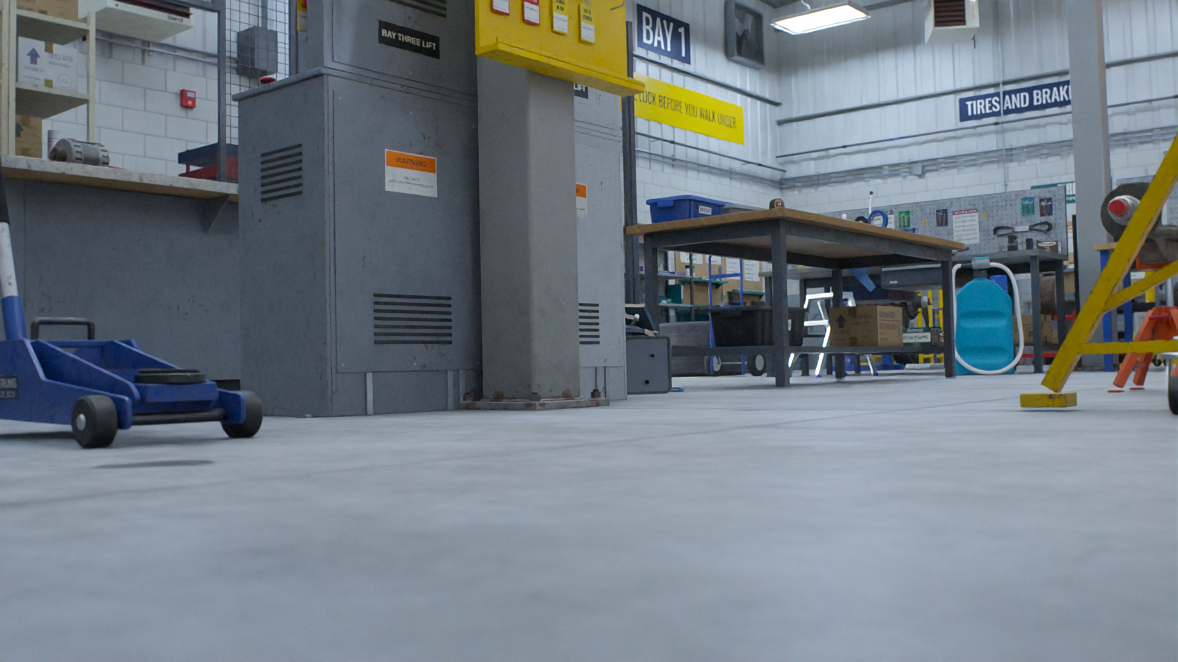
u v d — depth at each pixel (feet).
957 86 53.344
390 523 2.841
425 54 10.804
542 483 3.754
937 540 2.368
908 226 30.535
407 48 10.625
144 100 31.350
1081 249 27.373
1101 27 27.548
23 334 7.891
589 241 12.662
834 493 3.268
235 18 33.769
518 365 10.729
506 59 10.255
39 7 19.808
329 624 1.709
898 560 2.144
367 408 10.069
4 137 18.891
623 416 8.657
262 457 5.189
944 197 53.643
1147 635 1.508
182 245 15.703
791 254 21.646
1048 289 38.697
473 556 2.312
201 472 4.444
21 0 19.569
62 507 3.315
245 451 5.618
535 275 10.673
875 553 2.230
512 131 10.821
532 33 10.630
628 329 15.506
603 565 2.174
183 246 15.714
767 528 2.609
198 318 15.856
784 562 2.157
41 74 19.636
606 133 13.017
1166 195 7.434
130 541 2.606
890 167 55.456
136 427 8.532
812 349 18.427
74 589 2.020
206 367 15.924
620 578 2.036
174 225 15.617
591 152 12.755
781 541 2.413
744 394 14.051
